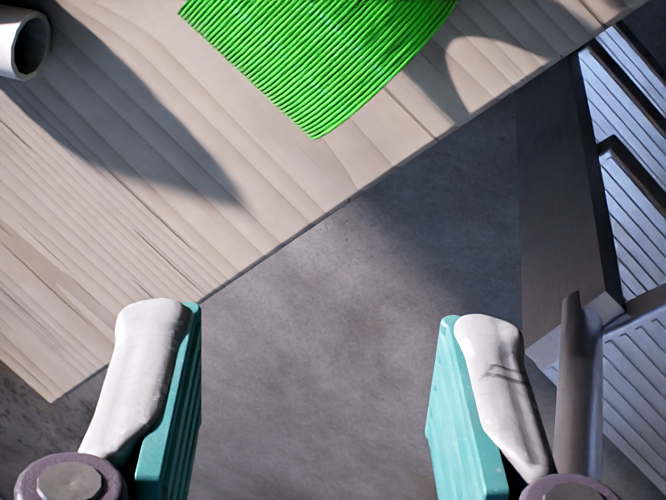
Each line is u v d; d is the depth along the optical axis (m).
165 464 0.141
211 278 0.557
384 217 1.687
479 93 0.423
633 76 1.140
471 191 1.588
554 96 0.842
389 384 1.942
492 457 0.146
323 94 0.354
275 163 0.488
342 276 1.808
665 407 0.605
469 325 0.173
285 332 1.958
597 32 0.385
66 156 0.539
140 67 0.481
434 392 0.181
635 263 0.799
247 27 0.347
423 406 1.946
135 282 0.584
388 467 2.108
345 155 0.470
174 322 0.168
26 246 0.603
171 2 0.451
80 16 0.475
